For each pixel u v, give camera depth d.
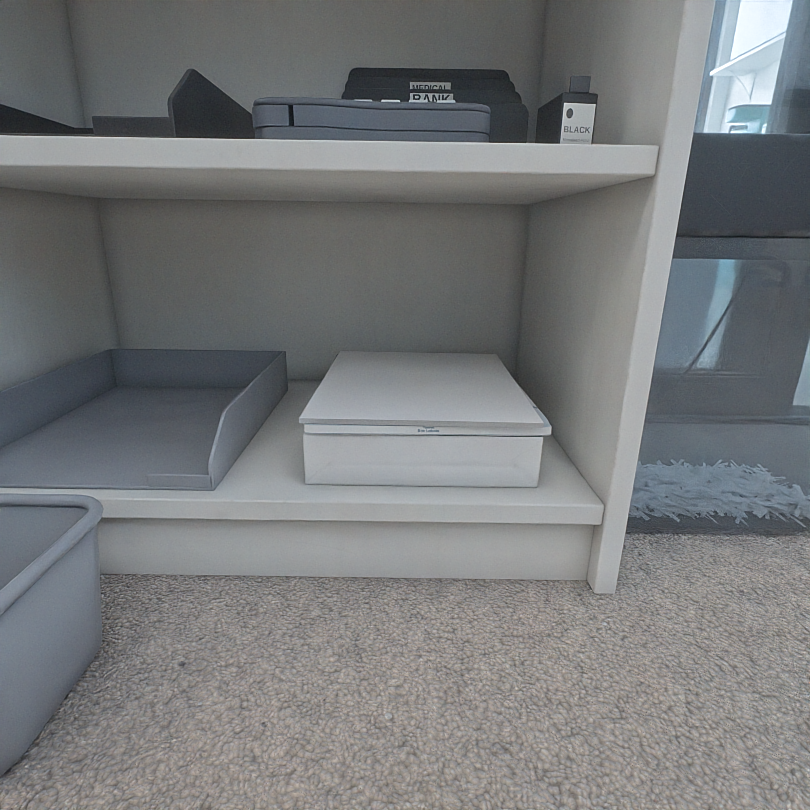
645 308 0.401
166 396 0.728
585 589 0.491
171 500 0.459
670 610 0.464
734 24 3.827
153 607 0.459
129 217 0.760
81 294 0.719
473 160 0.373
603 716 0.361
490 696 0.375
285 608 0.460
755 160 0.450
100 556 0.496
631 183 0.416
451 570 0.500
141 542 0.491
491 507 0.460
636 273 0.405
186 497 0.462
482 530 0.486
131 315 0.805
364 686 0.382
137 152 0.372
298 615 0.452
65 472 0.497
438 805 0.303
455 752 0.334
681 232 0.471
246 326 0.810
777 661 0.410
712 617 0.456
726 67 3.579
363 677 0.390
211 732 0.345
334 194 0.608
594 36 0.503
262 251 0.775
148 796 0.306
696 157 0.450
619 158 0.372
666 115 0.362
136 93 0.710
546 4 0.677
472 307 0.800
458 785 0.314
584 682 0.388
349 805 0.303
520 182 0.437
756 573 0.518
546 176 0.390
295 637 0.427
